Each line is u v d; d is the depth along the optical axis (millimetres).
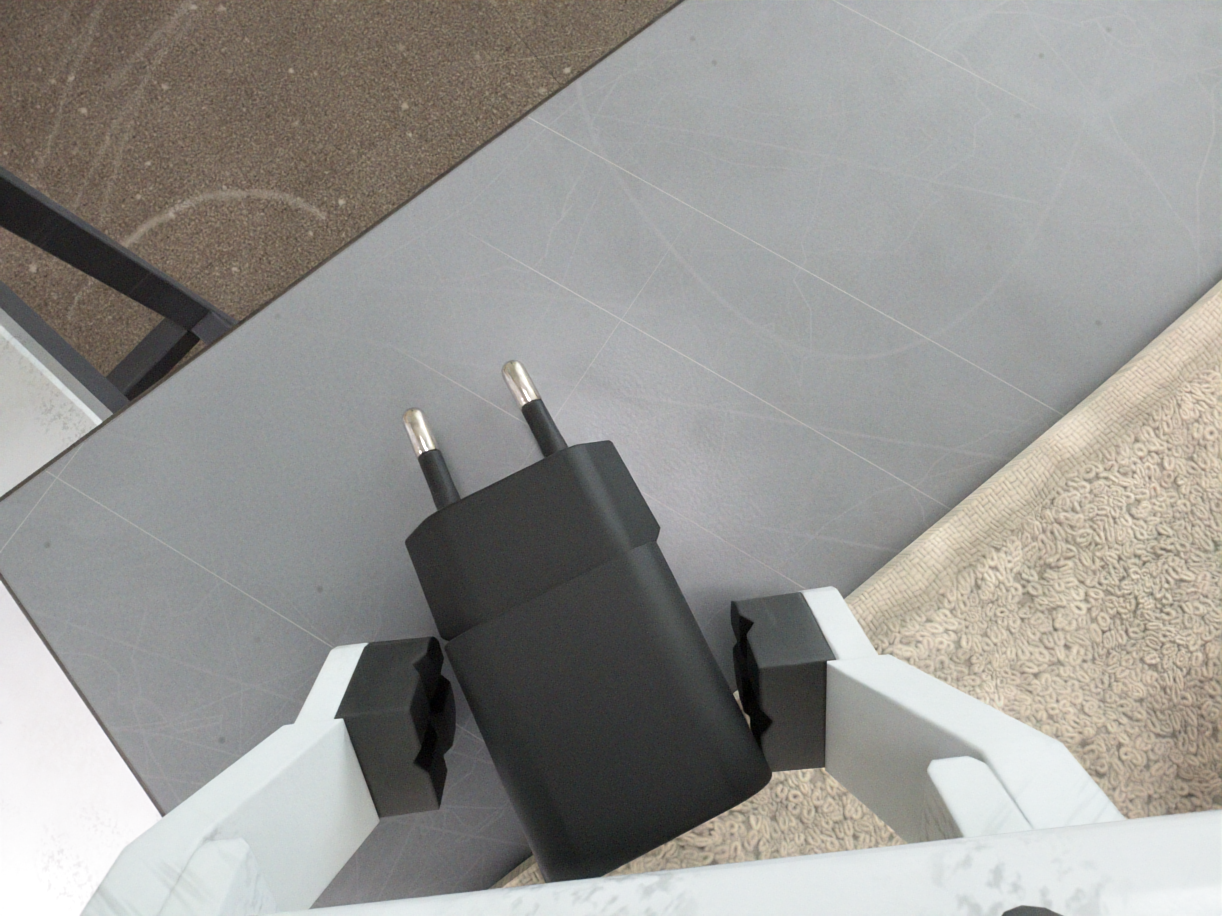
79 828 213
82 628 117
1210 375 117
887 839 109
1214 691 111
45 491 120
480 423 121
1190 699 111
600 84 128
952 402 121
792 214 125
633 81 128
